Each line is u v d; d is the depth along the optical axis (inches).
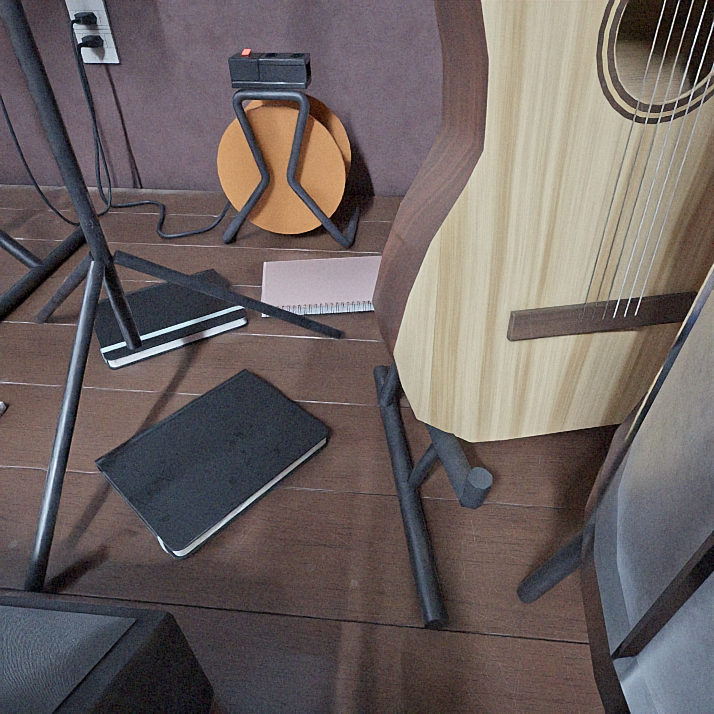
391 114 41.83
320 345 29.56
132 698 10.62
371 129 42.73
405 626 17.74
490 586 18.71
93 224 20.36
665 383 6.97
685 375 5.68
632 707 5.25
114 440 24.18
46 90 17.27
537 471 22.63
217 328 30.15
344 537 20.25
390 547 19.91
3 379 27.52
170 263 36.92
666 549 5.24
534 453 23.40
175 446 22.86
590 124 13.69
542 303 16.65
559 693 16.09
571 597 18.38
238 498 20.75
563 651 17.02
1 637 11.32
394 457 22.35
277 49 39.57
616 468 7.56
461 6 12.92
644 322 17.40
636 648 5.23
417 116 41.74
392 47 38.77
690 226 15.97
